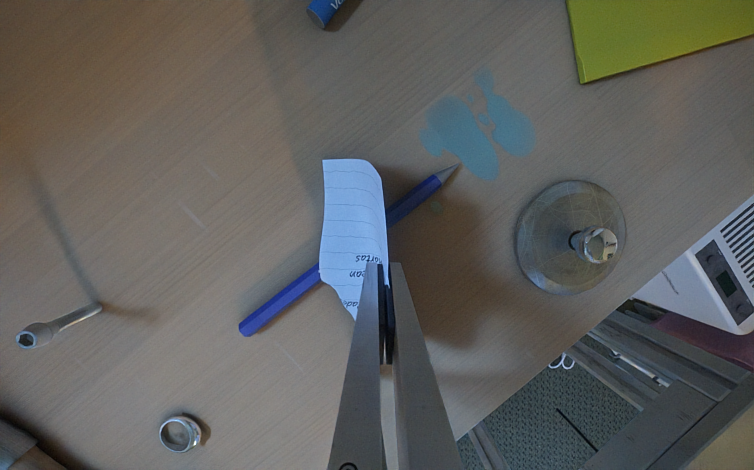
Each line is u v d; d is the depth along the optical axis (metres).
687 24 0.170
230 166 0.157
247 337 0.170
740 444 0.268
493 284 0.182
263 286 0.167
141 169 0.153
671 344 0.341
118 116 0.148
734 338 0.786
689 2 0.169
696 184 0.188
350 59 0.156
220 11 0.147
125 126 0.149
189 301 0.164
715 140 0.185
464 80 0.164
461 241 0.176
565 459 1.306
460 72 0.163
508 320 0.186
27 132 0.145
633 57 0.168
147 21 0.144
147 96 0.149
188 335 0.166
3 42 0.139
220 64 0.150
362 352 0.077
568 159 0.176
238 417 0.176
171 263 0.160
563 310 0.190
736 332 0.715
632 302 1.236
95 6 0.141
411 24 0.157
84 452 0.169
